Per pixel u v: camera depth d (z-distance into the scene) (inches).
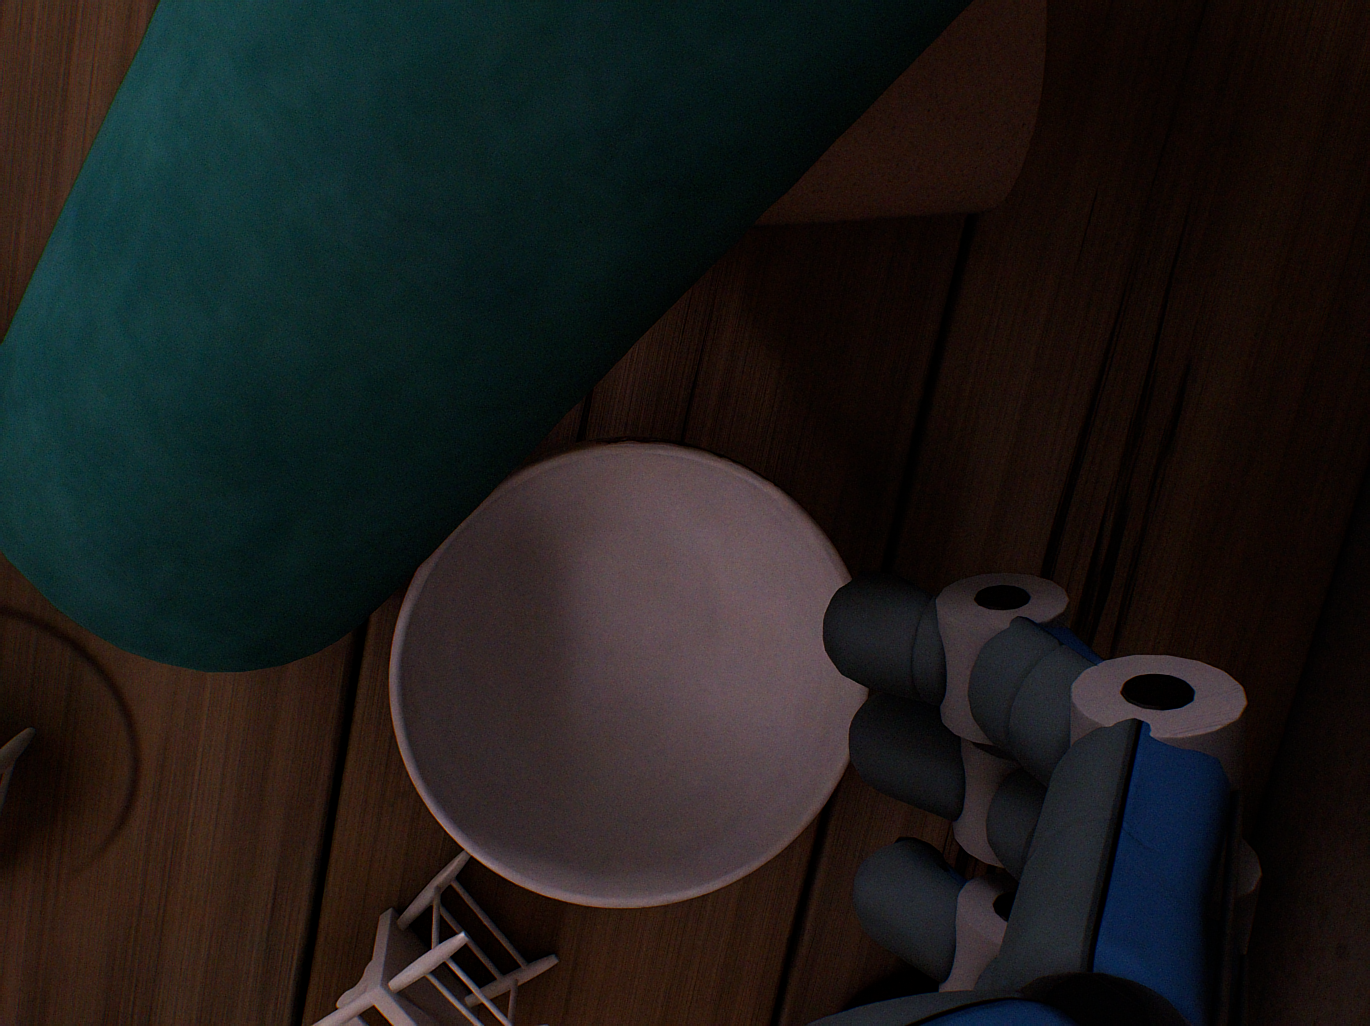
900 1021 5.29
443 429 9.40
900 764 10.75
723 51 7.01
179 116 8.25
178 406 9.34
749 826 14.12
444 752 13.72
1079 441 15.81
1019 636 8.98
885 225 14.82
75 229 9.48
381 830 15.54
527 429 9.94
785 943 16.75
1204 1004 6.14
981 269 15.13
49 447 10.24
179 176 8.39
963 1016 5.33
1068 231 15.19
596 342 9.13
